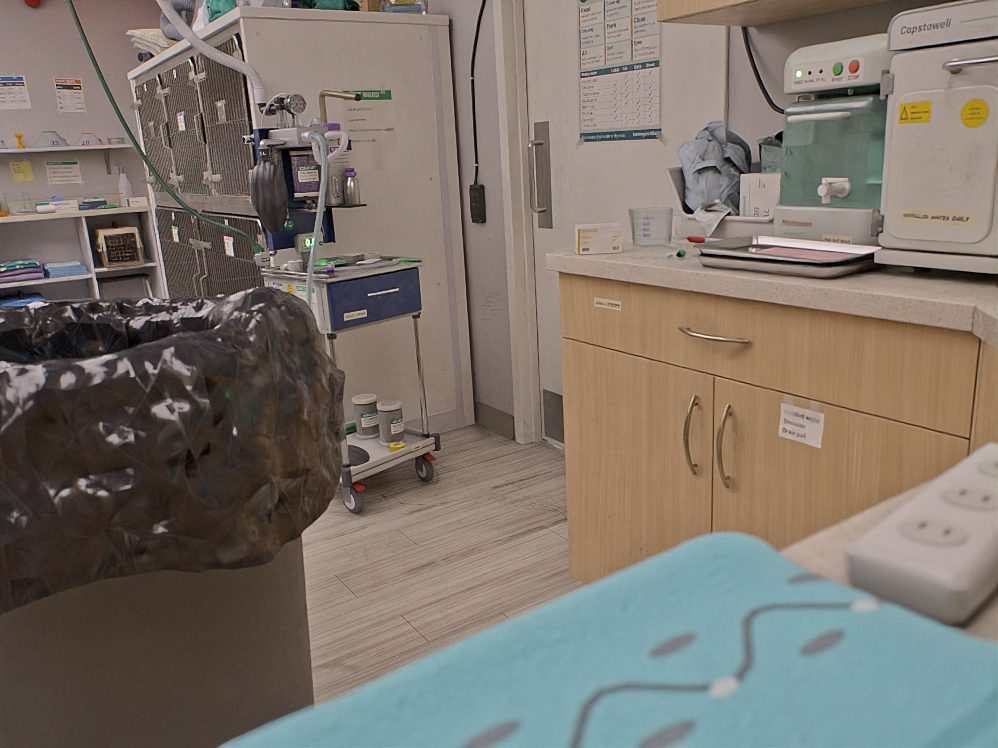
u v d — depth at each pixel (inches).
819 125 59.94
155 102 156.34
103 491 33.58
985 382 42.97
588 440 74.79
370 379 127.24
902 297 45.87
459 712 12.52
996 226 45.97
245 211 123.22
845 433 51.79
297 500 41.65
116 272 233.95
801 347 53.33
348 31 114.85
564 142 111.50
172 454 34.72
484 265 129.14
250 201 119.95
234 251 129.47
